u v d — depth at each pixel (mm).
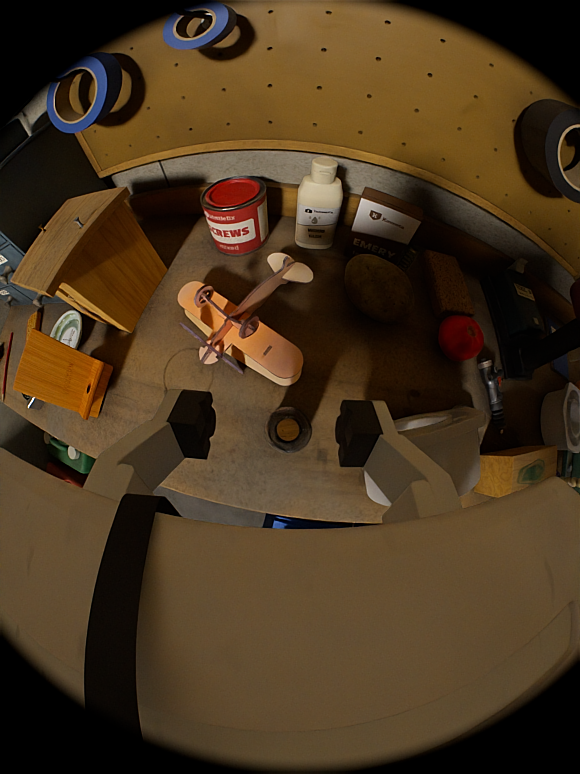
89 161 148
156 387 262
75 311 251
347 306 297
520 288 258
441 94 79
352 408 75
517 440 274
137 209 291
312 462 256
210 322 246
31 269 117
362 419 71
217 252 306
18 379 133
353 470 256
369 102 118
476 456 155
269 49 59
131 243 203
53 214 144
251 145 192
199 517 979
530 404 289
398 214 211
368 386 277
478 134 107
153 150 175
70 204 138
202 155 217
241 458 252
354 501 249
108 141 130
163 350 272
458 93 68
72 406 206
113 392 256
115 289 213
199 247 307
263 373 268
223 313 230
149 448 56
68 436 237
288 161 234
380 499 177
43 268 117
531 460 196
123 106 85
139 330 275
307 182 204
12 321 264
